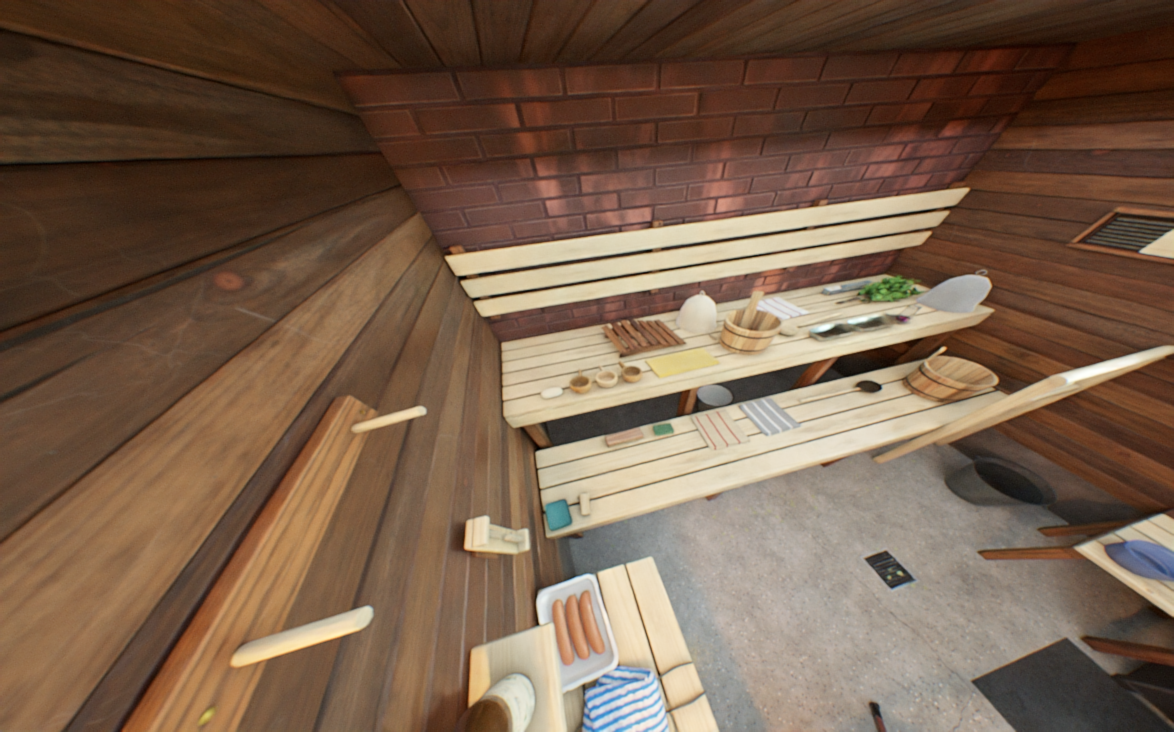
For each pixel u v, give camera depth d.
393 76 0.688
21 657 0.140
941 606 1.206
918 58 0.928
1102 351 1.168
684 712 0.624
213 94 0.345
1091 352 1.194
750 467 1.240
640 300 1.473
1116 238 1.062
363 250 0.545
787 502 1.579
